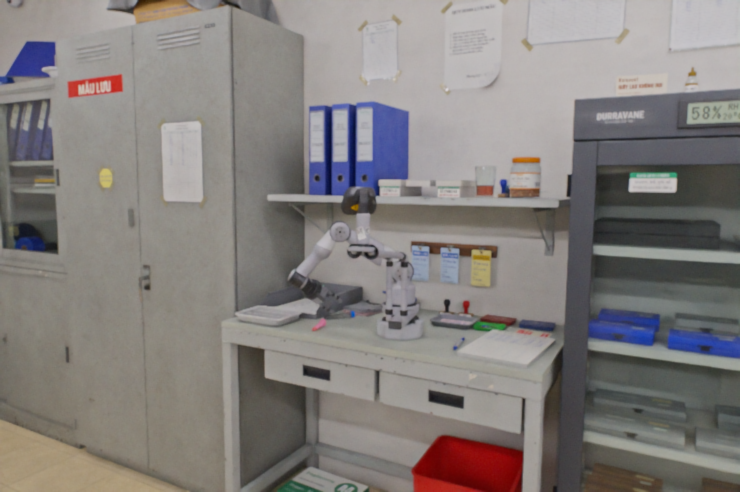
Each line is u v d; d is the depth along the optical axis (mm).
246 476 2144
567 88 1828
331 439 2428
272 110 2152
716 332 1527
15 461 2534
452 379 1526
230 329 1912
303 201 2144
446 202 1737
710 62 1630
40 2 3138
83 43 2302
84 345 2490
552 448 1961
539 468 1443
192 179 2070
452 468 1940
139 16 2222
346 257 2304
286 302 2221
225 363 1938
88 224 2397
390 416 2272
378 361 1636
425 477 1662
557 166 1865
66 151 2424
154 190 2177
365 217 1337
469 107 1993
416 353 1574
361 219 1337
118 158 2262
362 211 1337
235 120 1976
